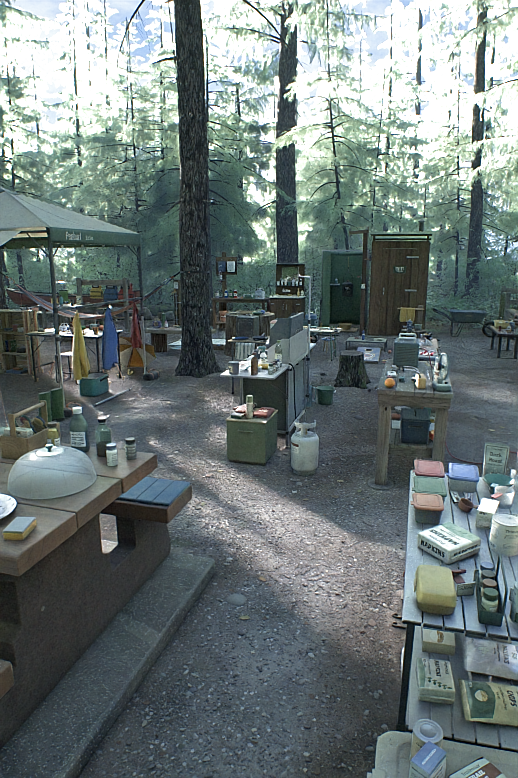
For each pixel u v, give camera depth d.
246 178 16.488
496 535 1.899
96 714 1.972
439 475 2.425
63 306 11.440
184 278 7.997
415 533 2.057
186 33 7.232
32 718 1.946
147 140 20.404
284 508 3.870
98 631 2.391
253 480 4.361
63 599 2.123
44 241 8.123
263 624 2.632
